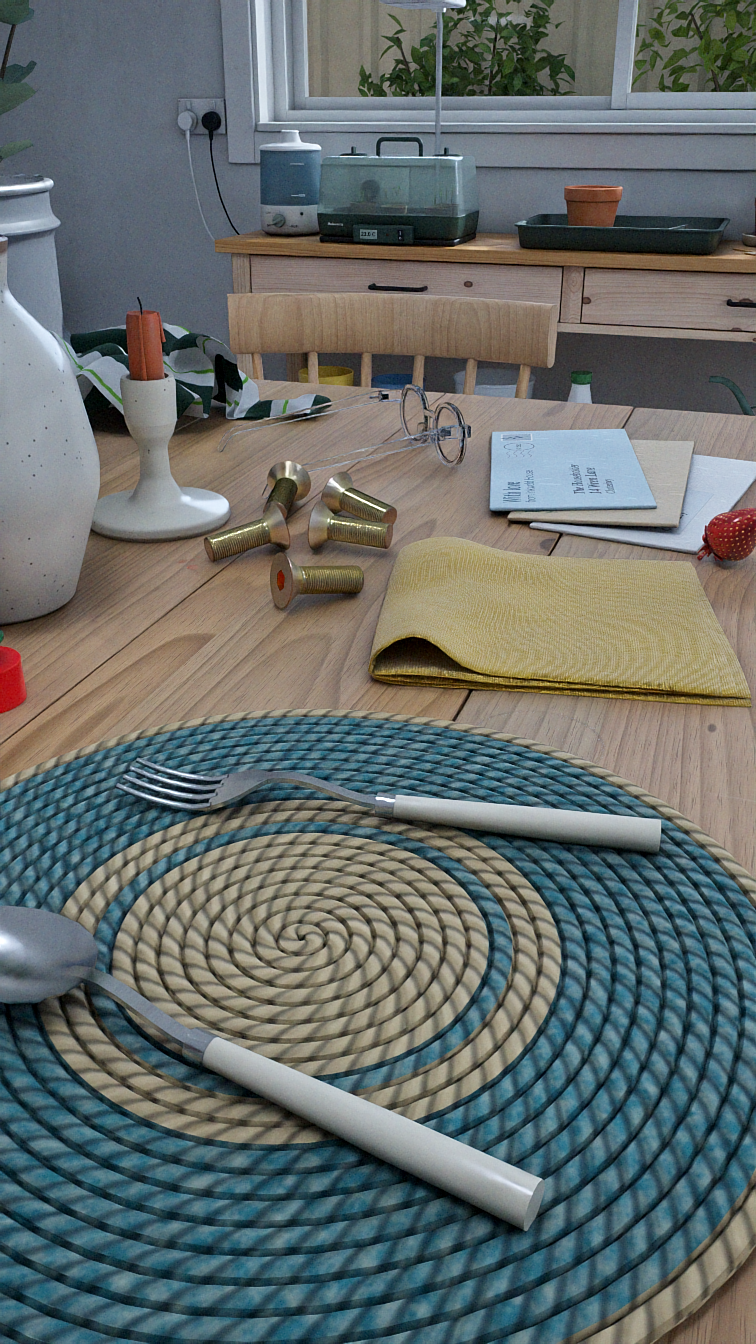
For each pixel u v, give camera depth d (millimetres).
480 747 487
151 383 722
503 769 472
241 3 2528
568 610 625
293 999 350
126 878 405
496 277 2281
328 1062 327
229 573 686
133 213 2816
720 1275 268
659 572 673
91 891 399
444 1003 351
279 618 626
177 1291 264
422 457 914
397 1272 268
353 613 632
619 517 753
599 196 2271
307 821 440
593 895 396
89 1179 292
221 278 2813
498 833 431
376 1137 292
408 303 1345
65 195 2853
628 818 419
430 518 778
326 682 556
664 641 586
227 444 950
